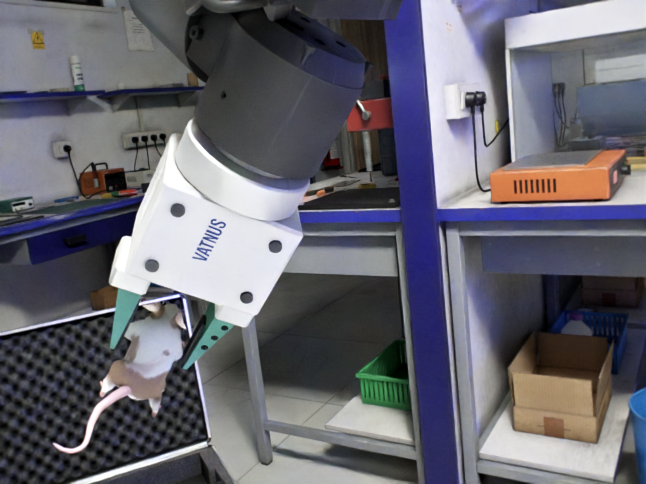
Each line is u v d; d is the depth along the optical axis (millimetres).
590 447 1608
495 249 1585
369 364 2034
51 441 1864
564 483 1513
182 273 281
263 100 241
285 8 233
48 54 3363
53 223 2743
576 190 1370
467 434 1615
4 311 3147
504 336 2004
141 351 323
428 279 1538
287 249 281
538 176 1405
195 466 1956
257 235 275
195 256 277
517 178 1429
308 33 249
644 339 2225
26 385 1831
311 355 2879
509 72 1757
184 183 263
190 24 262
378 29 6389
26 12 3256
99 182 3386
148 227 267
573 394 1615
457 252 1529
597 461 1545
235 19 249
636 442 1542
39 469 1834
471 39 1740
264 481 1921
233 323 314
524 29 1714
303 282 4148
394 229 1607
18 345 1842
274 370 2758
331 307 3547
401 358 2309
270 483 1906
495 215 1442
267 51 235
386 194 1750
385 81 1661
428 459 1643
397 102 1486
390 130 2275
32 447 1838
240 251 278
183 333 2008
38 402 1854
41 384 1844
